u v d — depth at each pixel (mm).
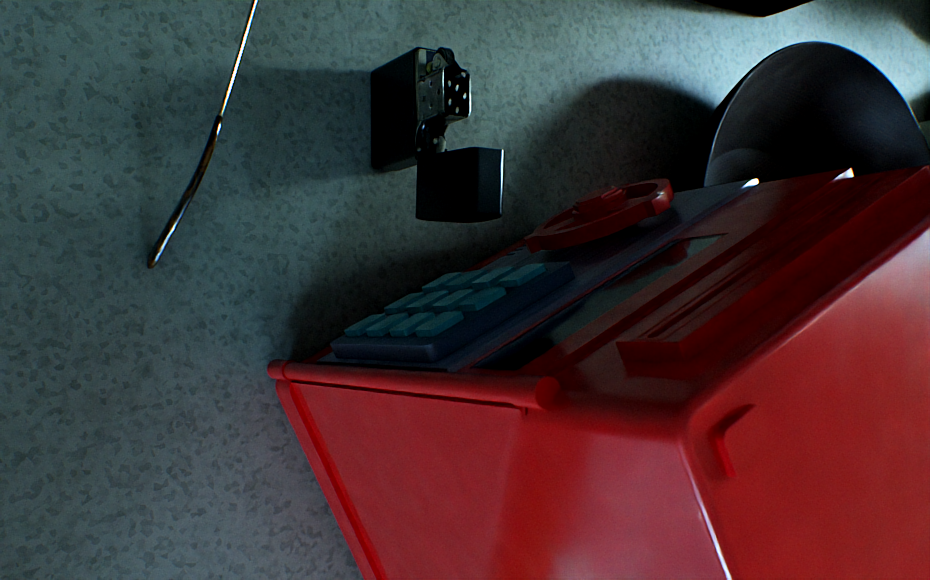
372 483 297
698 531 171
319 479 333
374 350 269
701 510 168
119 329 303
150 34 310
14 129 287
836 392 187
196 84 318
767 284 198
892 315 198
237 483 322
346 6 350
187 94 317
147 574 305
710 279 214
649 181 318
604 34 419
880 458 194
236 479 322
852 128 469
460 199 298
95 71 301
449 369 234
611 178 419
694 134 448
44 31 293
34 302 289
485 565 255
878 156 475
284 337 333
